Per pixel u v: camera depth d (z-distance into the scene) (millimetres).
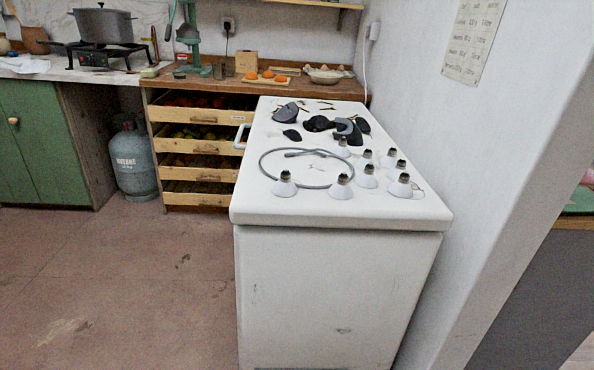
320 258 758
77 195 1896
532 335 984
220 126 2177
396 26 1349
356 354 974
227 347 1276
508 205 655
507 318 934
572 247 793
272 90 1609
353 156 960
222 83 1613
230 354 1252
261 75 1795
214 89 1595
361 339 934
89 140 1870
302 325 889
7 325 1288
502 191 674
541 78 586
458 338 874
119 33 1629
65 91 1641
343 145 939
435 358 923
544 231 682
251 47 2067
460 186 828
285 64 2109
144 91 1616
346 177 726
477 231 750
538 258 808
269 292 813
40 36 1868
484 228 726
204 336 1310
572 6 530
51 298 1415
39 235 1768
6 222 1843
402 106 1243
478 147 761
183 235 1860
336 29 2031
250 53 1841
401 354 1147
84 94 1802
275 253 744
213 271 1630
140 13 1922
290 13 1974
